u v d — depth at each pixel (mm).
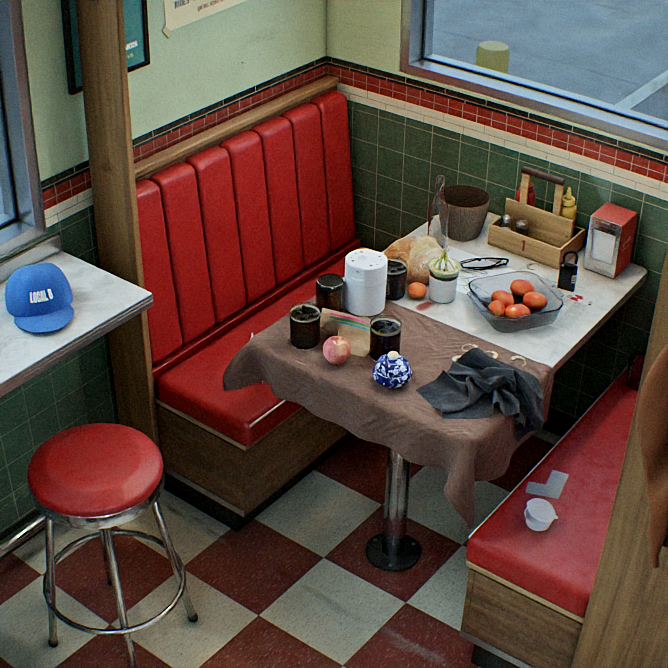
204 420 3226
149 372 3264
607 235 3165
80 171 2986
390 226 3873
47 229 2965
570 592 2594
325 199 3758
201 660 2968
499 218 3382
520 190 3317
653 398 1962
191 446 3328
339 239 3887
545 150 3329
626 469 2280
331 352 2805
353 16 3556
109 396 3431
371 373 2817
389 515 3213
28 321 2692
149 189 3093
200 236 3308
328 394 2804
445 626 3082
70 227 3035
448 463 2655
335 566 3285
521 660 2813
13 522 3261
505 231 3321
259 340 2931
